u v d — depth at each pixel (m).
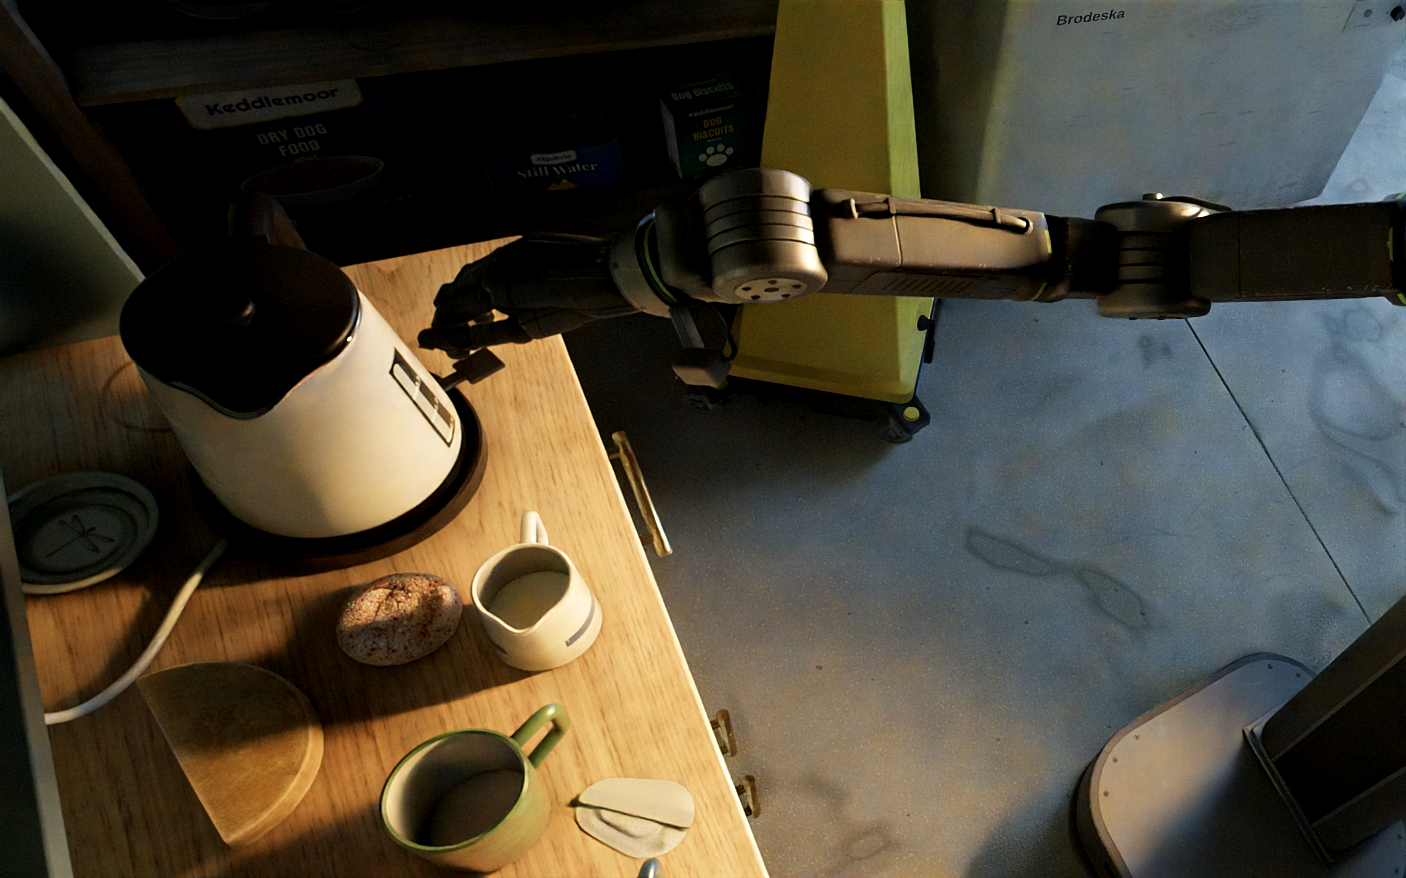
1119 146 2.101
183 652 0.783
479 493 0.908
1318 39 2.162
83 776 0.730
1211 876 1.583
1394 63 3.207
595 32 1.593
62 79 1.273
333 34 1.442
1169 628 2.027
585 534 0.921
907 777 1.734
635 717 0.864
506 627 0.783
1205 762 1.668
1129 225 0.836
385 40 1.465
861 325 1.808
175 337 0.689
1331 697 1.480
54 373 0.844
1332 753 1.530
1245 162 2.399
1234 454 2.282
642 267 0.664
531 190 1.822
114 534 0.798
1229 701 1.733
